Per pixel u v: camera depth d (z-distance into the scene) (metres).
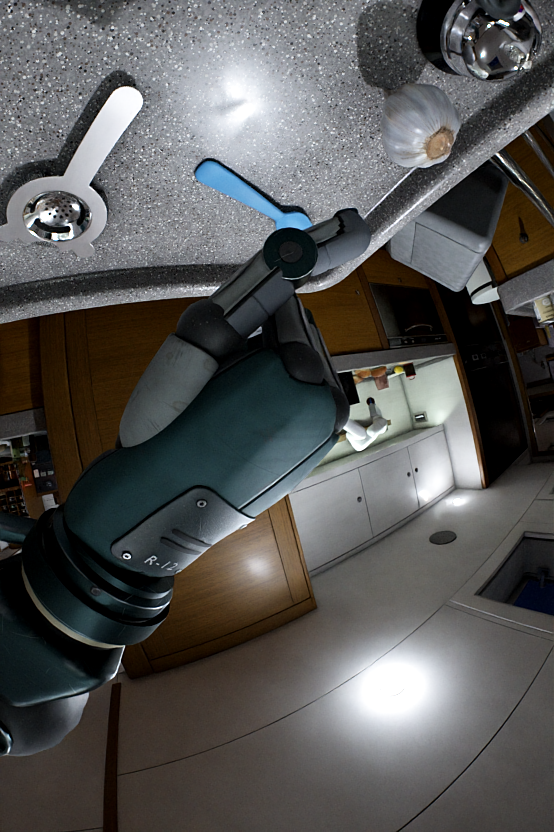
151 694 0.723
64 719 0.060
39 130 0.103
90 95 0.097
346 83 0.127
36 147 0.113
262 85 0.124
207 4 0.066
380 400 2.378
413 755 0.361
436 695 0.523
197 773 0.400
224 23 0.078
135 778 0.361
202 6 0.066
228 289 0.082
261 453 0.076
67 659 0.060
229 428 0.073
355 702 0.596
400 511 1.837
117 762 0.406
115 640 0.069
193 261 0.312
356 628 0.960
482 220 0.516
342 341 1.519
